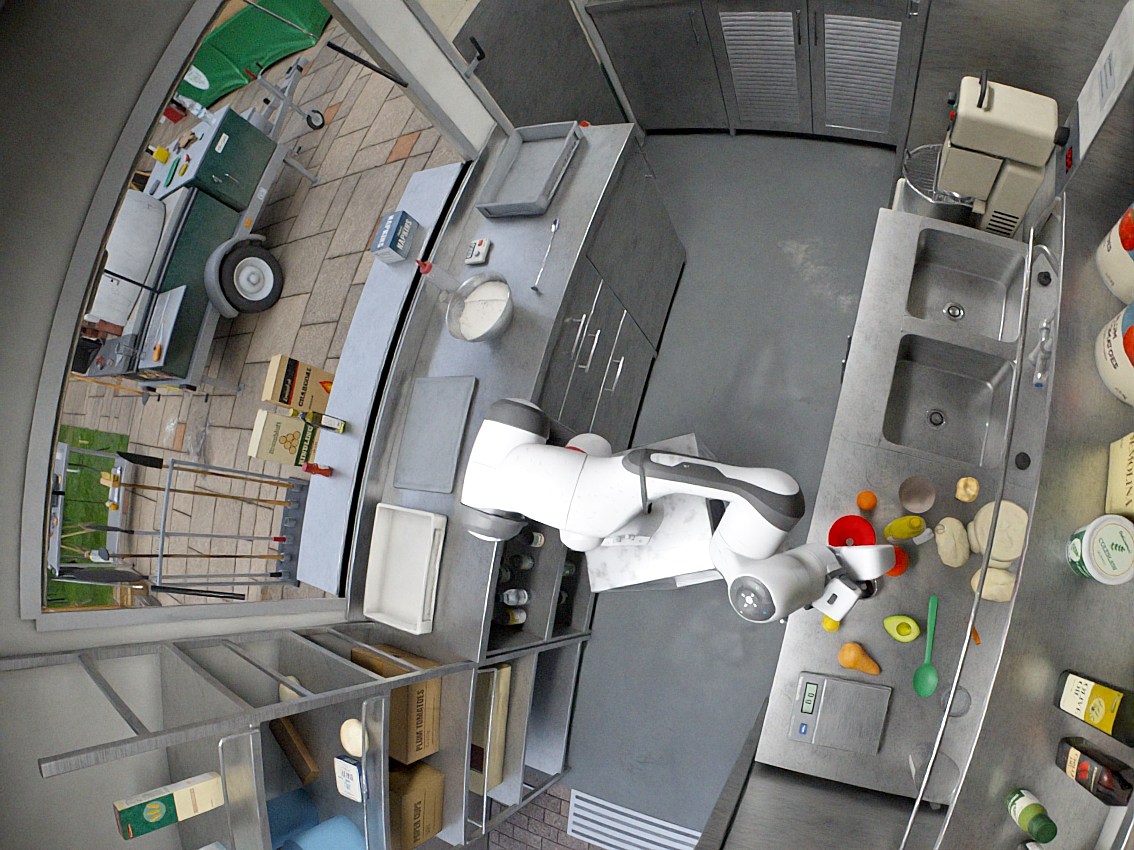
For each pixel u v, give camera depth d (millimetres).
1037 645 607
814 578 686
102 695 565
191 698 687
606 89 1626
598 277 1442
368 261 2389
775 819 1015
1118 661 592
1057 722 608
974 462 1317
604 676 2266
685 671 2214
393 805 1235
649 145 2094
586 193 1247
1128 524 517
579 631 2150
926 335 1153
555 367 1397
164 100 352
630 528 1198
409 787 1286
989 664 1181
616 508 589
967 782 629
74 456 3431
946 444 1325
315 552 1341
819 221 2016
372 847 1073
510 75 1127
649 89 1723
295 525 2521
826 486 1210
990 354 1136
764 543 655
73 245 319
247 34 2069
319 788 1093
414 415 1350
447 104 980
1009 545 1116
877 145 1940
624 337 1764
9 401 304
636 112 1892
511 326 1299
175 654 693
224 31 1920
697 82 1662
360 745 1011
